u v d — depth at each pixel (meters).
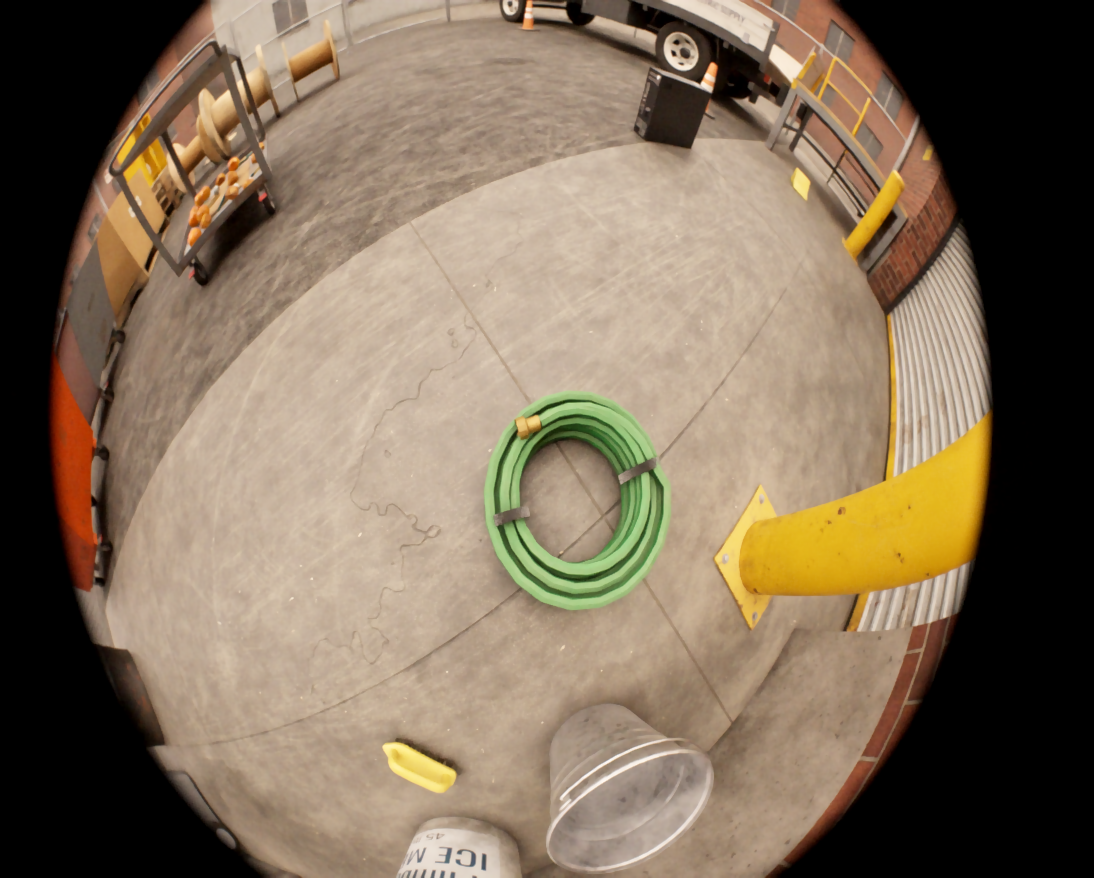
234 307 0.728
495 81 1.346
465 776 0.390
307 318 0.711
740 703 0.432
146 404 0.576
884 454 0.674
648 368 0.703
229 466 0.561
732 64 1.442
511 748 0.424
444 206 0.861
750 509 0.592
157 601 0.343
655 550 0.461
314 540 0.536
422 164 0.954
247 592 0.467
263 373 0.652
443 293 0.743
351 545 0.543
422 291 0.744
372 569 0.532
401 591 0.523
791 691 0.331
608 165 1.002
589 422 0.555
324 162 1.013
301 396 0.638
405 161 0.966
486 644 0.501
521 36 2.149
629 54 2.222
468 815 0.344
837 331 0.863
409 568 0.539
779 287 0.876
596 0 1.693
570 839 0.218
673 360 0.716
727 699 0.442
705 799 0.189
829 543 0.296
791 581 0.378
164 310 0.744
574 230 0.844
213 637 0.392
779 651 0.469
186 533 0.472
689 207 0.960
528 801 0.369
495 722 0.445
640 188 0.963
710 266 0.851
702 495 0.610
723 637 0.501
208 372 0.644
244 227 0.885
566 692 0.472
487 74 1.412
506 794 0.376
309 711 0.395
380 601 0.512
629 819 0.250
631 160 1.040
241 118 0.450
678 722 0.435
